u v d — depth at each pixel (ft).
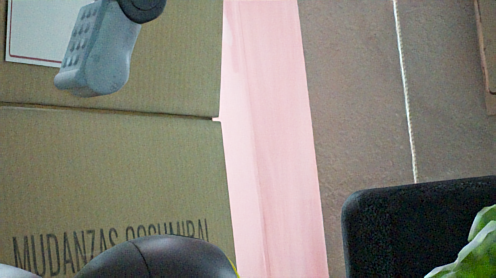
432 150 3.868
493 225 1.891
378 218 2.391
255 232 3.412
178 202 2.881
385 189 2.417
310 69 4.031
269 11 3.468
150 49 2.797
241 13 3.454
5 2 2.272
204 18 3.051
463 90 3.832
